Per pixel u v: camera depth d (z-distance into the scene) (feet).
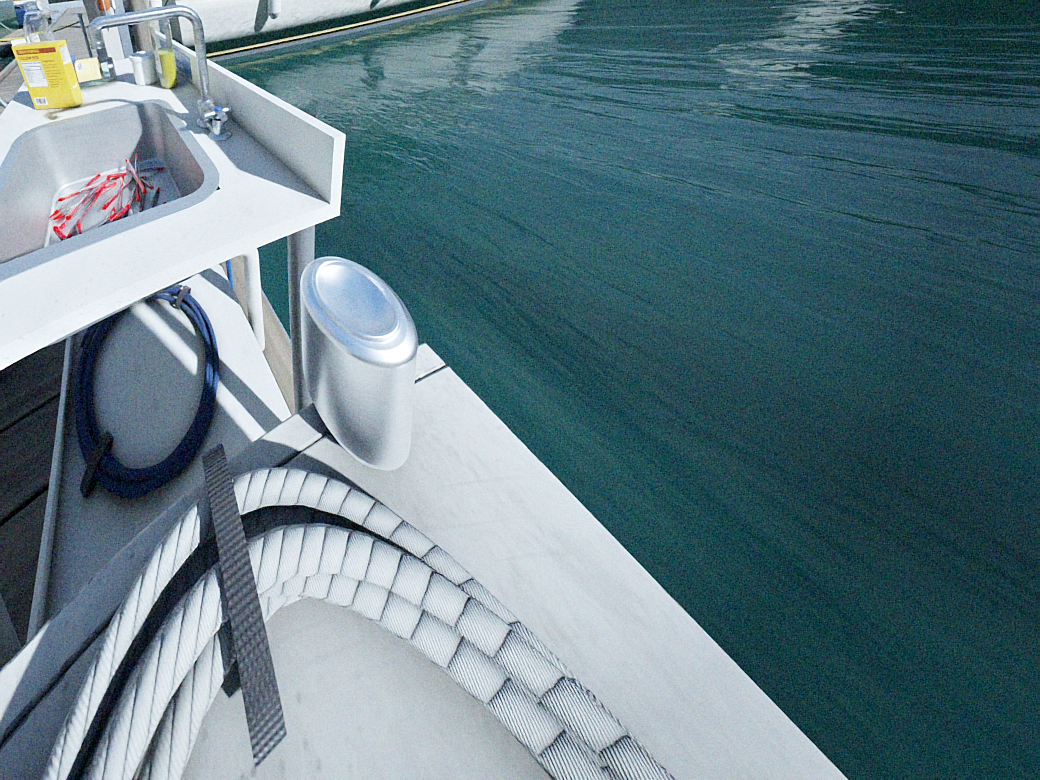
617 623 0.678
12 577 2.444
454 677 0.600
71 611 0.699
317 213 1.107
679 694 0.648
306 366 0.804
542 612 0.675
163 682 0.587
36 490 2.689
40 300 0.926
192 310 2.664
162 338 2.512
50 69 2.260
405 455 0.734
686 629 0.684
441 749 0.605
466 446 0.803
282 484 0.706
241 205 1.156
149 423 2.123
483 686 0.591
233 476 0.776
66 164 2.201
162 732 0.587
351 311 0.701
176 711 0.592
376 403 0.660
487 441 0.810
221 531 0.651
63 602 1.743
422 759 0.601
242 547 0.638
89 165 2.259
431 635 0.609
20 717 0.653
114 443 2.081
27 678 0.670
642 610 0.689
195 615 0.613
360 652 0.644
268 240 1.068
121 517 1.872
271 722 0.576
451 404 0.854
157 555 0.665
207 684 0.602
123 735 0.568
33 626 1.664
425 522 0.727
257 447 0.804
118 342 2.537
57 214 1.971
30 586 2.403
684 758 0.621
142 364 2.386
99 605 0.696
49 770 0.576
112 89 2.681
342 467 0.776
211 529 0.682
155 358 2.405
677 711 0.640
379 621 0.623
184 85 2.535
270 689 0.580
